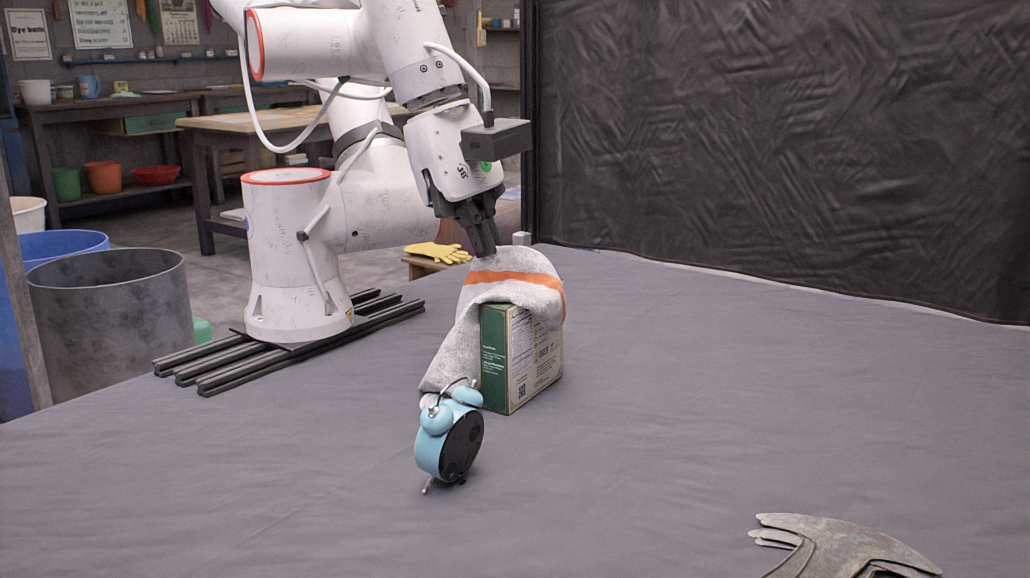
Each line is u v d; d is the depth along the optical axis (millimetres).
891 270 1260
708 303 1267
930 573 613
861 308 1240
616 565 643
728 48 1326
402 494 744
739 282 1373
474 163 886
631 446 829
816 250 1318
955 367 1019
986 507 717
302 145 6896
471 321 871
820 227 1304
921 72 1163
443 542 673
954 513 709
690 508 720
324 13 903
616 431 861
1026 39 1061
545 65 1556
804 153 1288
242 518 707
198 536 681
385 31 842
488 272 930
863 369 1015
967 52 1120
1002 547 661
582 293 1318
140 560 650
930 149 1184
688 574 632
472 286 937
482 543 672
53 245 2818
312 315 1045
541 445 832
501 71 7524
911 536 677
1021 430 856
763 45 1289
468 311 863
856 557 627
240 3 984
